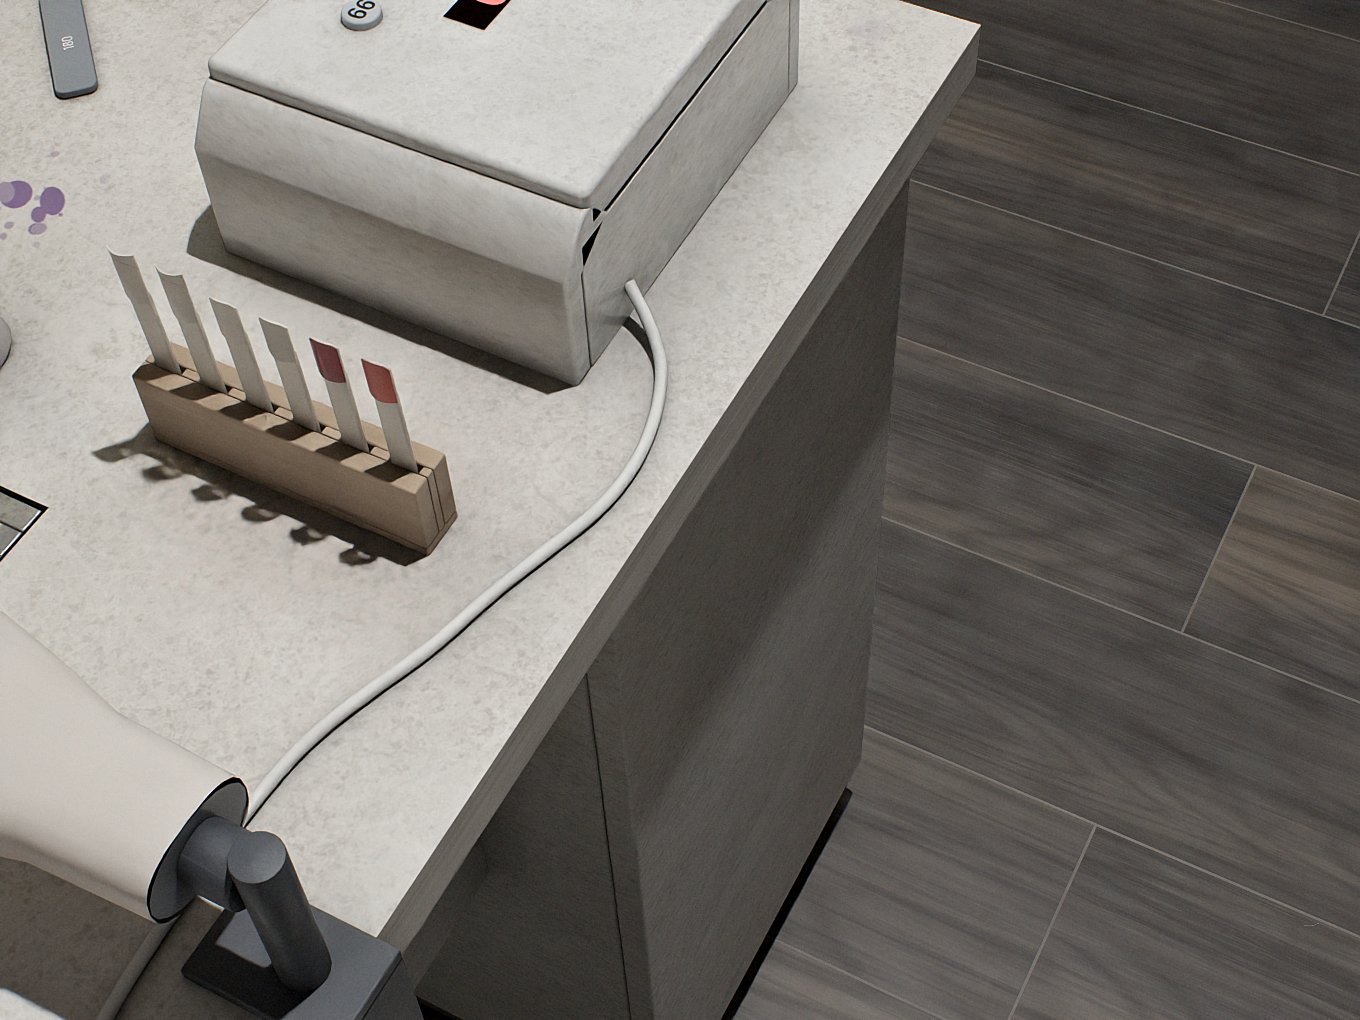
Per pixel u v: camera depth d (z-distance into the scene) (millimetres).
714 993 1318
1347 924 1463
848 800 1540
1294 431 1750
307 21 809
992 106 2024
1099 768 1550
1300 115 2000
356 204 786
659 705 952
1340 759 1548
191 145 901
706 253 848
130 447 793
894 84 911
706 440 786
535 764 991
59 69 930
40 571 756
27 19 961
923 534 1695
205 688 721
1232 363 1801
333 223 802
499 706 712
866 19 940
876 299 1043
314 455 738
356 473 732
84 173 892
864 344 1054
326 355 690
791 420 980
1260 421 1758
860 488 1168
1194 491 1713
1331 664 1601
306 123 786
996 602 1649
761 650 1094
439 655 727
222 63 795
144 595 748
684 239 853
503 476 777
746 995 1445
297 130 788
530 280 765
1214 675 1598
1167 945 1458
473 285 787
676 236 843
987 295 1863
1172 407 1772
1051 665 1609
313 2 816
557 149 757
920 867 1503
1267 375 1791
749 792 1194
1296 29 2082
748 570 1009
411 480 726
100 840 593
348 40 800
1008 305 1854
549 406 799
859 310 1020
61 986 652
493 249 766
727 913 1263
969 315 1848
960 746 1566
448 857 693
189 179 888
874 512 1226
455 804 689
